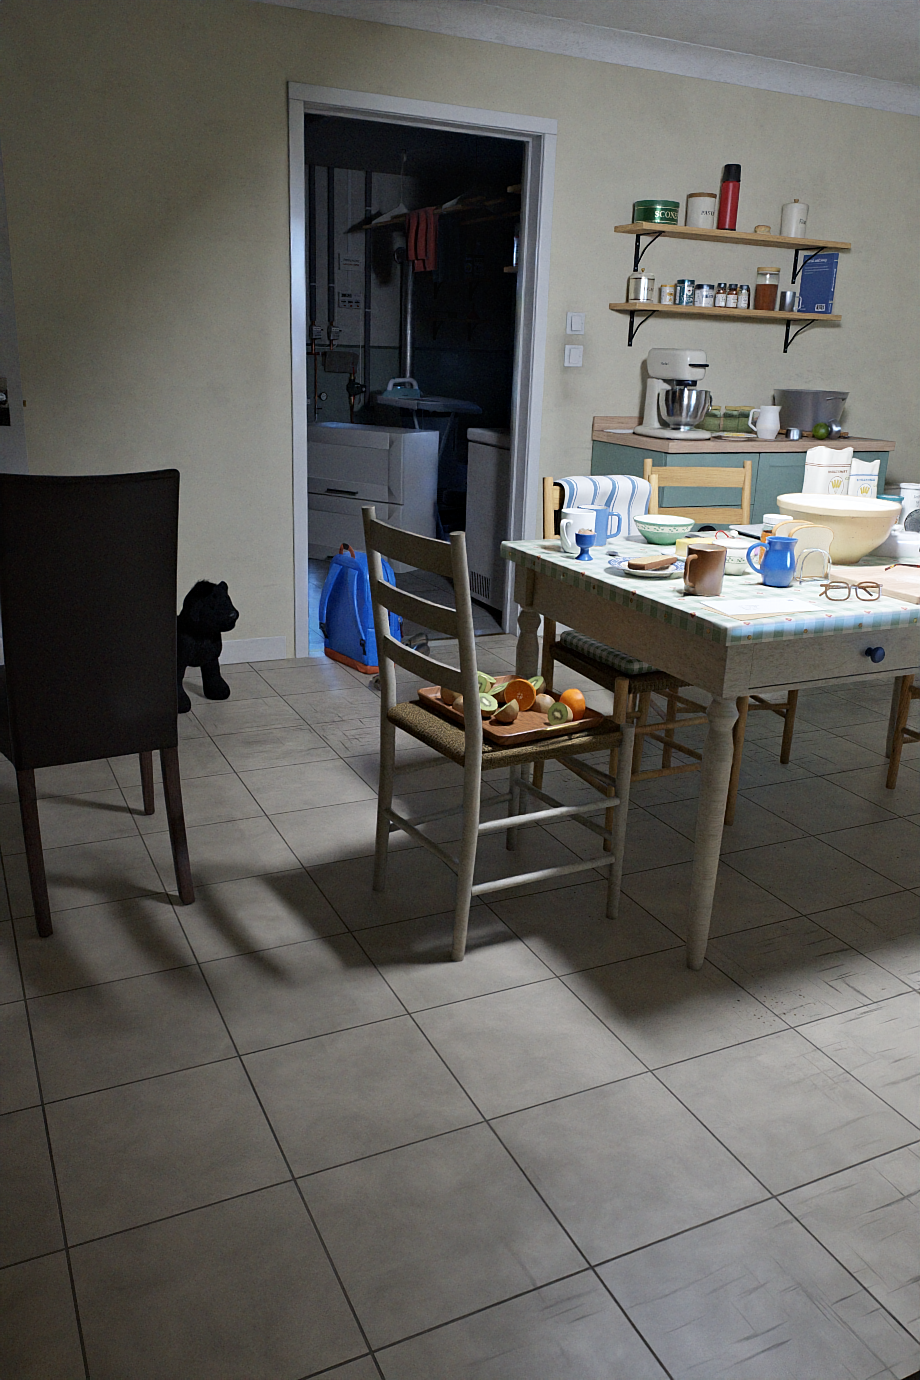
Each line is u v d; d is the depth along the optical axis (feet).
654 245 15.040
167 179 12.136
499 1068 6.375
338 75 12.613
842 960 7.662
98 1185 5.387
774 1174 5.631
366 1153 5.668
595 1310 4.793
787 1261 5.093
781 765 11.278
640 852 9.196
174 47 11.799
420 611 7.077
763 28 13.347
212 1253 5.014
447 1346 4.594
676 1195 5.466
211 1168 5.525
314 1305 4.765
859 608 7.092
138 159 11.953
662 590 7.402
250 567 13.819
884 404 17.702
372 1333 4.641
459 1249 5.089
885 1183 5.599
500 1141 5.790
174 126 12.017
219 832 9.265
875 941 7.929
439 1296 4.834
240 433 13.286
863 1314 4.825
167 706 7.803
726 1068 6.454
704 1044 6.670
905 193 16.678
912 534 9.031
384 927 7.863
